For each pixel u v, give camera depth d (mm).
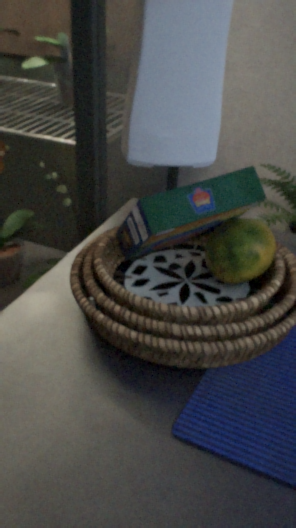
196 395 498
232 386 509
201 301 578
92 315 534
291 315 535
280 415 480
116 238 640
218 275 585
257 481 425
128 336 508
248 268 562
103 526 389
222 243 570
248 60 1156
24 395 496
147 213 512
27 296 628
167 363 522
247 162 1269
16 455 439
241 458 440
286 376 523
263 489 419
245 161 1270
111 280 547
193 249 674
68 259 701
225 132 1256
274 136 1212
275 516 400
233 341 498
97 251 596
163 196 519
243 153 1262
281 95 1162
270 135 1215
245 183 541
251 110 1205
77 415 477
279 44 1115
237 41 1147
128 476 426
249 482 424
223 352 505
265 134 1218
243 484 422
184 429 464
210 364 519
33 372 522
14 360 535
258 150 1243
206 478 426
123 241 616
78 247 728
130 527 389
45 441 452
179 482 422
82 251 636
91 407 486
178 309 510
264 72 1154
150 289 596
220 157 1292
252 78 1171
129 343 524
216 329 499
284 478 425
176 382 516
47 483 418
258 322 510
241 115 1221
